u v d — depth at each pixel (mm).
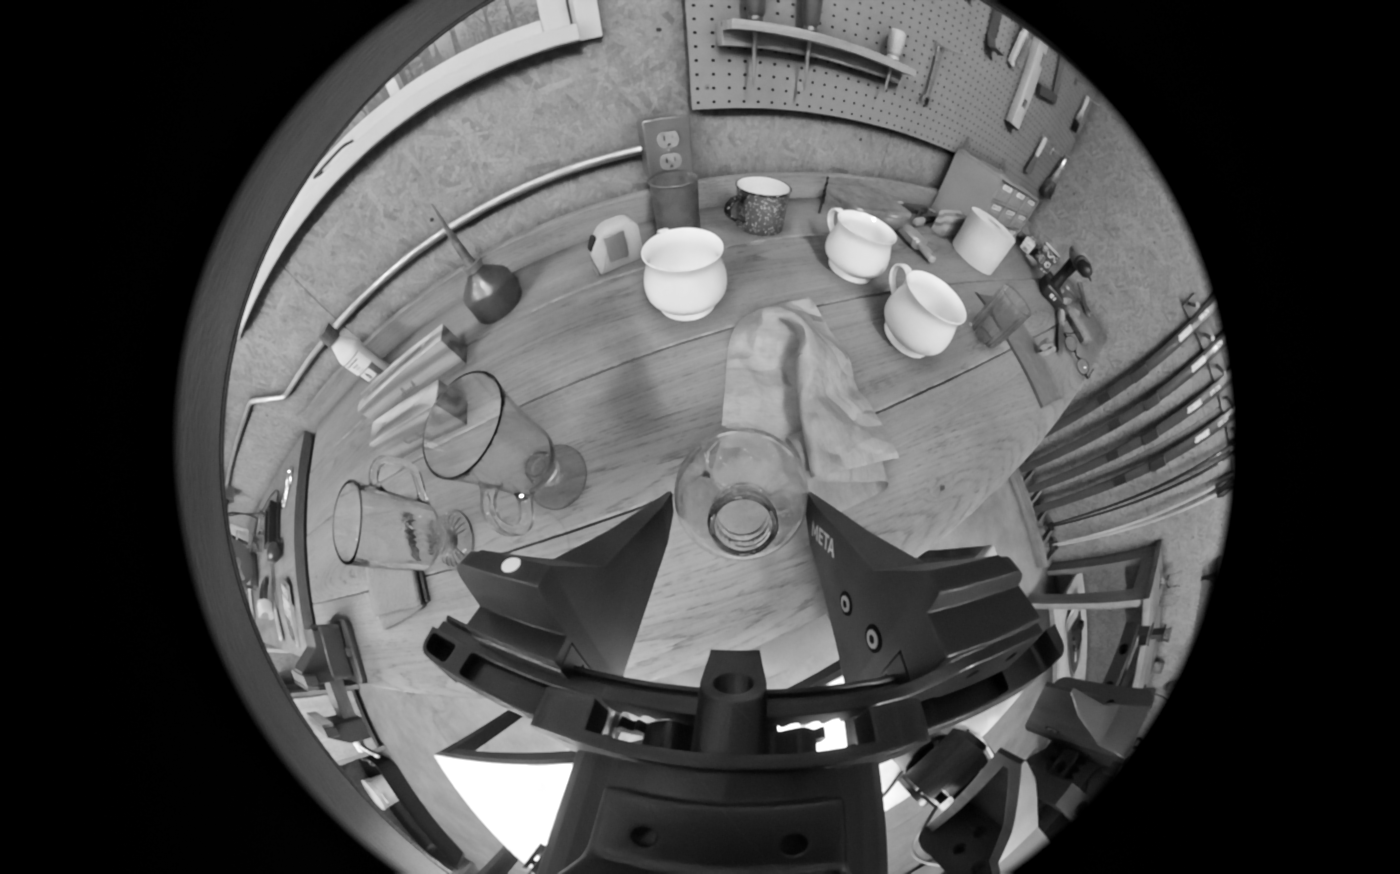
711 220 436
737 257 394
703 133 322
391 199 178
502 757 192
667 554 259
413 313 358
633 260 394
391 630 211
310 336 215
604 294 375
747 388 306
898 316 292
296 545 226
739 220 390
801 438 272
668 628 236
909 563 63
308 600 203
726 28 120
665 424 303
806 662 926
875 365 323
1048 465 941
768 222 387
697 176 323
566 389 322
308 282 146
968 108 191
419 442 292
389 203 180
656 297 308
